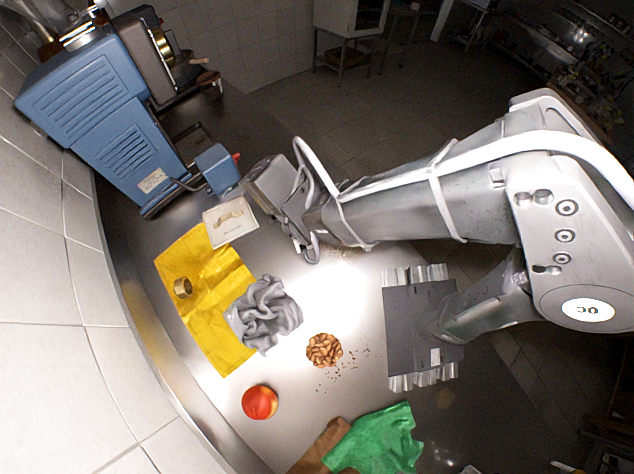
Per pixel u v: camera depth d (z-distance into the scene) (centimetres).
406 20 321.0
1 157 16.8
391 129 173.0
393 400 38.9
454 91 210.4
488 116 198.3
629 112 175.1
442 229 12.5
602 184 6.1
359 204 17.4
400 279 44.2
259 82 184.9
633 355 83.9
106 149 30.4
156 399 26.8
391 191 14.2
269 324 42.8
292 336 43.7
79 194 37.8
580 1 140.2
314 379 40.7
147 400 24.9
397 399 39.0
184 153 55.3
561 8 171.0
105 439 14.1
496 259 134.6
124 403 20.5
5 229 15.1
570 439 79.4
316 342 41.5
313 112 177.0
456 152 10.6
